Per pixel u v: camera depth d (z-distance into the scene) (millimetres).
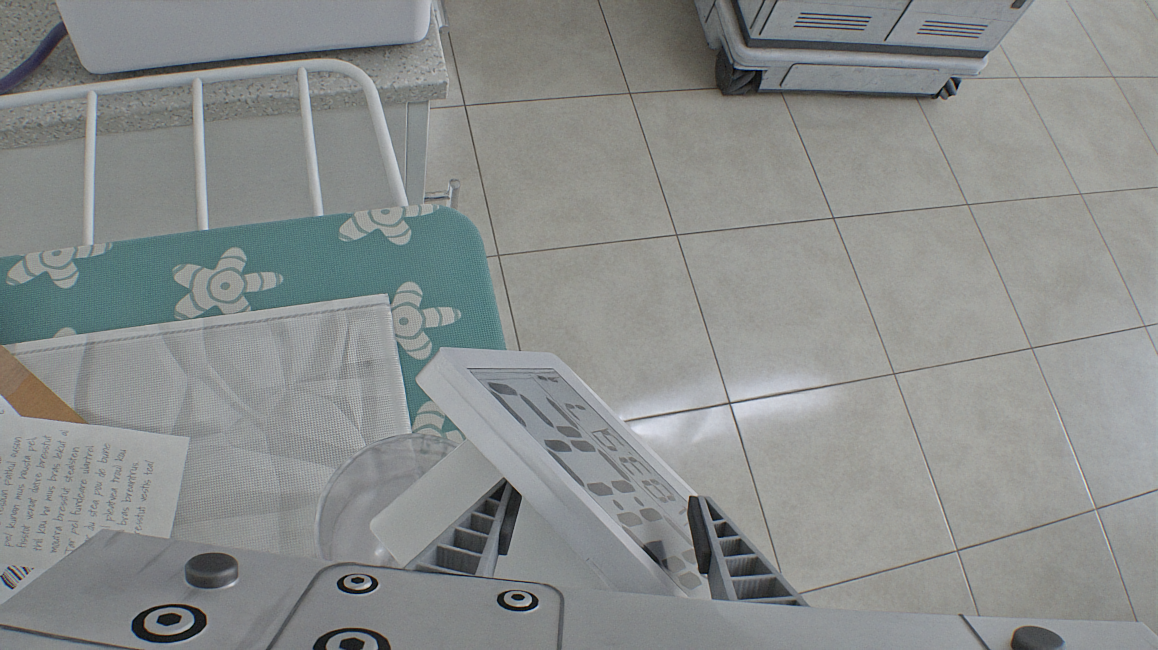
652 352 1459
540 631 90
